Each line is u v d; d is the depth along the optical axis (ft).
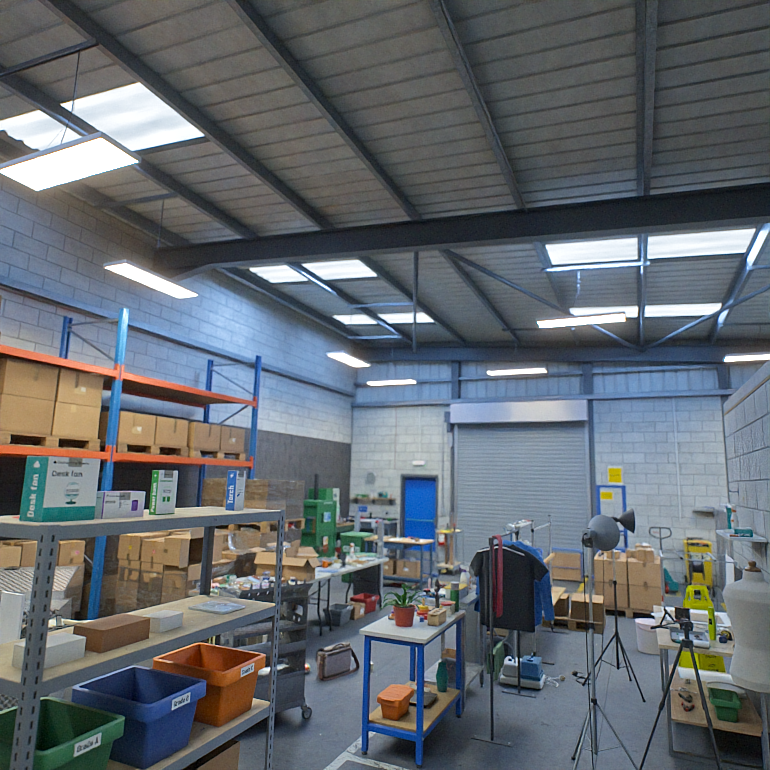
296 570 22.145
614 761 13.286
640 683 18.619
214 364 34.236
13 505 22.867
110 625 6.243
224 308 35.307
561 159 19.443
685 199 19.716
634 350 41.527
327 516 40.911
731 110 16.278
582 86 15.768
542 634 24.400
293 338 42.378
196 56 15.963
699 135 17.459
